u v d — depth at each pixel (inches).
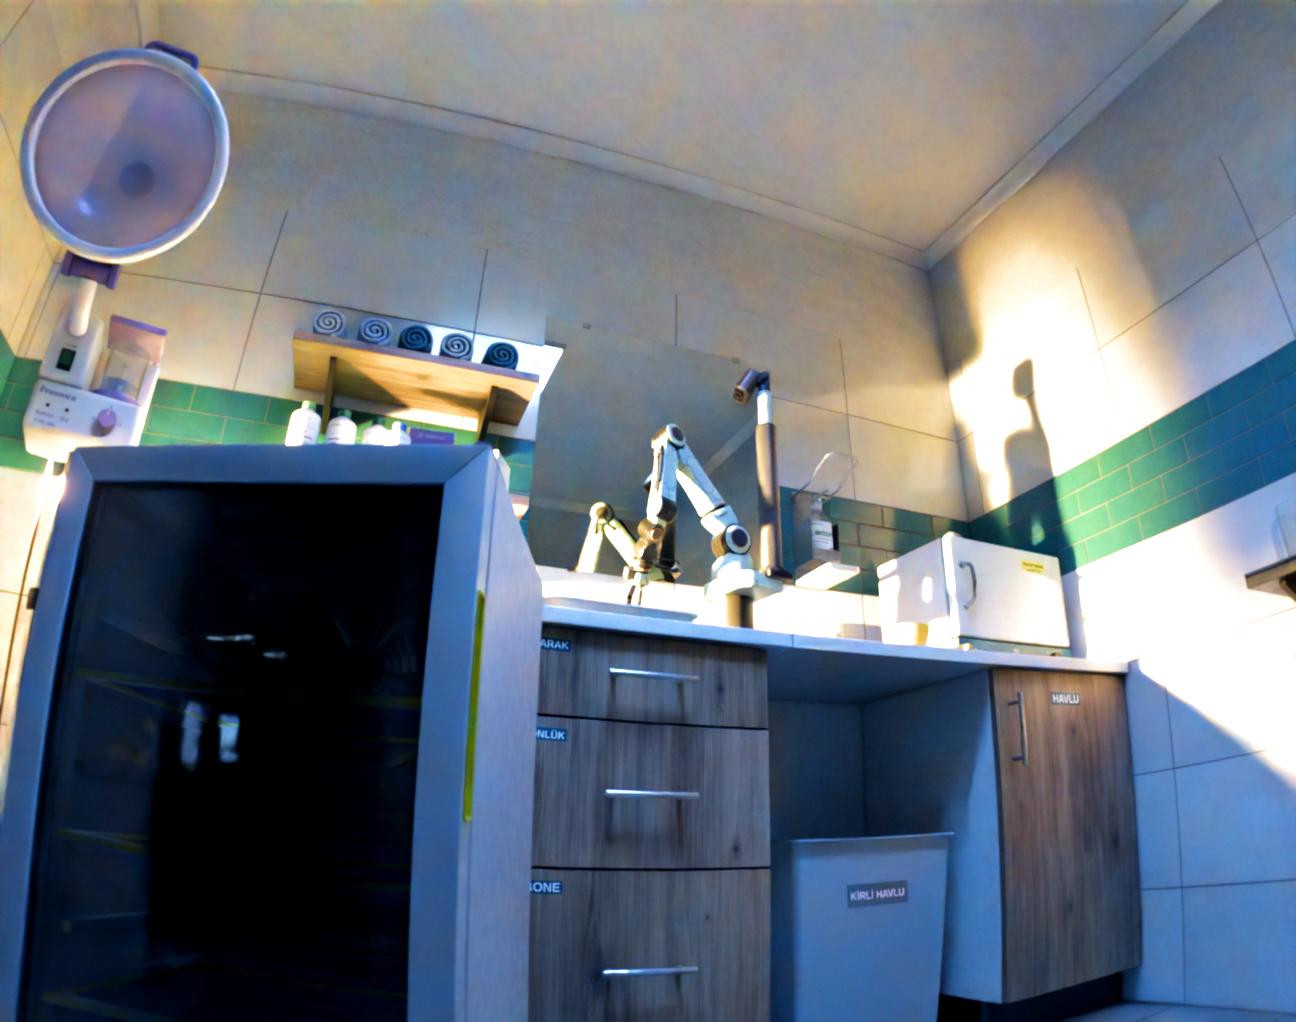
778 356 102.61
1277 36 63.32
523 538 38.87
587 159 102.05
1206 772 65.81
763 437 79.72
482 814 28.86
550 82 91.48
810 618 91.04
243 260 79.66
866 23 82.23
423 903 24.25
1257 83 66.00
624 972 48.84
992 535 100.92
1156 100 79.50
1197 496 72.34
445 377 76.35
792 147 101.30
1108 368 85.51
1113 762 73.31
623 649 58.59
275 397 76.46
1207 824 64.29
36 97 57.06
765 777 59.23
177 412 71.87
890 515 100.66
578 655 57.17
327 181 87.00
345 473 29.72
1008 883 63.96
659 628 59.33
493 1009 29.15
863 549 97.20
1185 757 68.50
